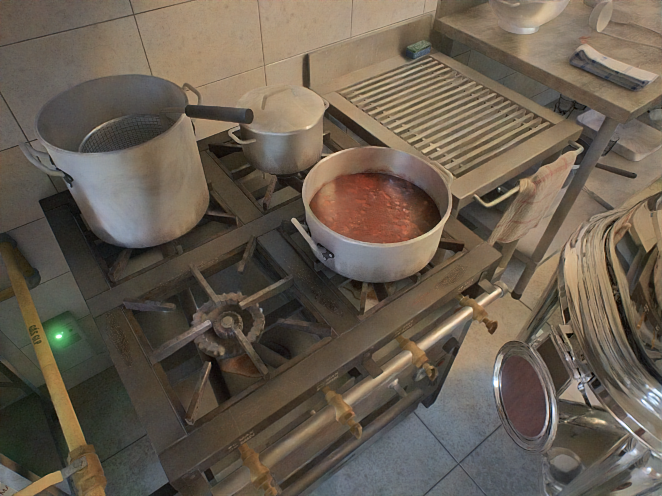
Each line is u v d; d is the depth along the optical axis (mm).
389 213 940
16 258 1018
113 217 858
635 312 725
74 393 1551
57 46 918
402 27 1429
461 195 1048
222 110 714
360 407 958
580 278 855
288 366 789
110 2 926
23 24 862
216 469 817
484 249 973
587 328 787
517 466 1414
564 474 1100
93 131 911
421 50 1478
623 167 2027
